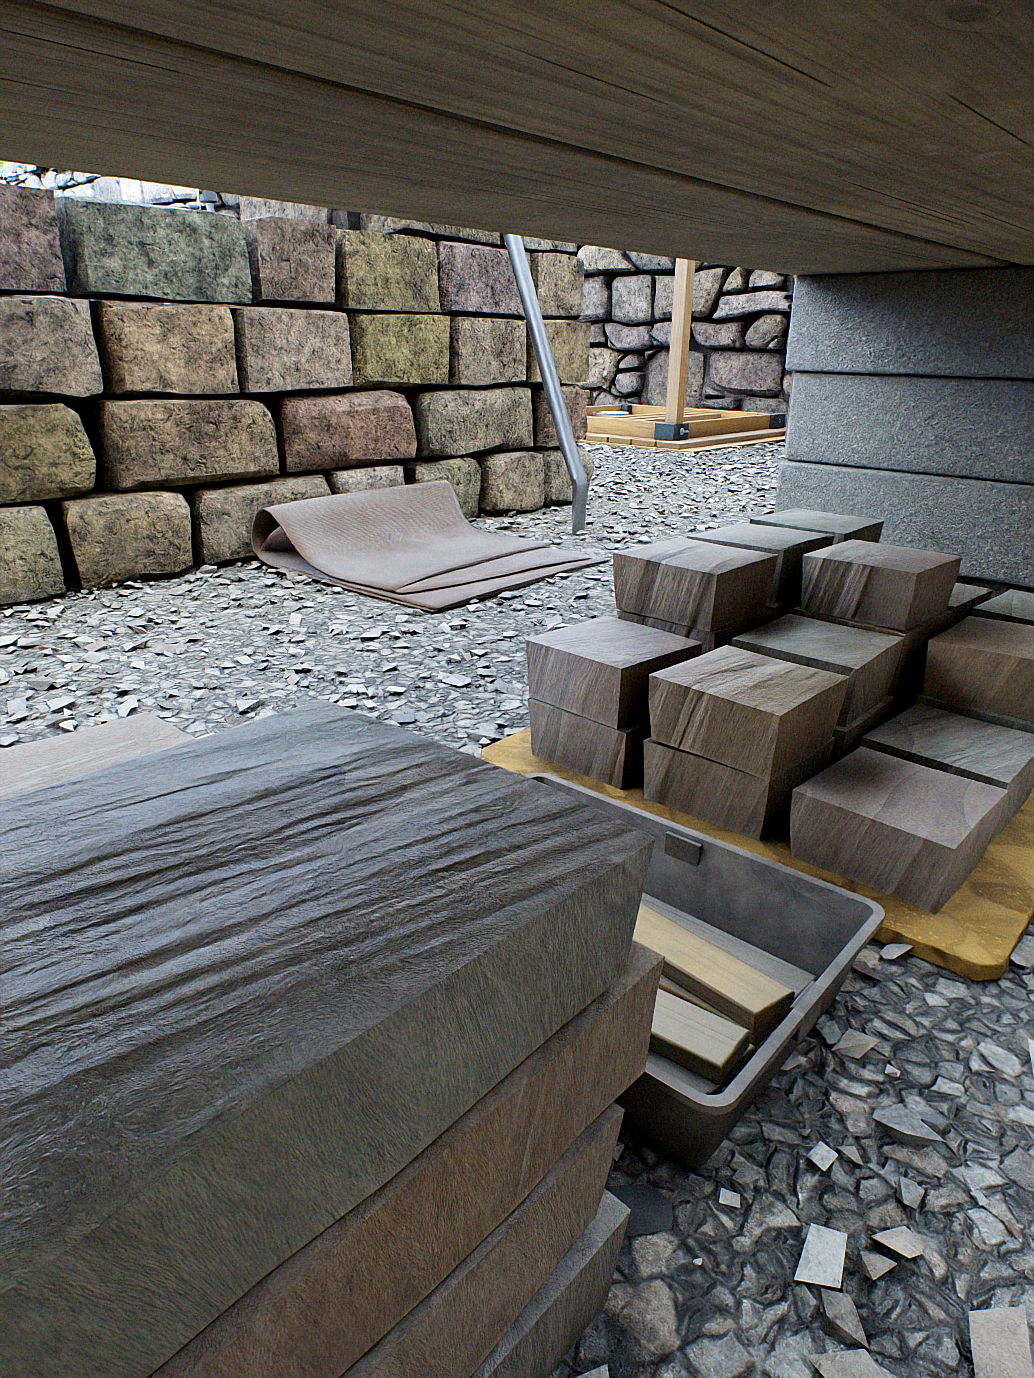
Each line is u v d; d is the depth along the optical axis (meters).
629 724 0.662
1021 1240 0.348
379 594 1.209
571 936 0.227
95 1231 0.139
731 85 0.278
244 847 0.235
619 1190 0.362
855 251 0.740
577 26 0.228
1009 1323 0.311
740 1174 0.369
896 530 0.976
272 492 1.394
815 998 0.394
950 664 0.703
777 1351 0.307
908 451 0.957
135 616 1.120
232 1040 0.172
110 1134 0.151
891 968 0.501
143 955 0.195
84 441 1.178
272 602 1.174
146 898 0.213
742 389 3.764
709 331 3.787
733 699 0.578
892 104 0.296
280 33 0.237
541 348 1.579
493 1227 0.240
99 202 1.149
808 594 0.767
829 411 1.003
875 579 0.721
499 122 0.328
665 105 0.302
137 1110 0.156
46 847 0.232
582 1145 0.270
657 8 0.215
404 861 0.231
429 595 1.199
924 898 0.528
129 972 0.189
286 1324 0.180
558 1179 0.261
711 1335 0.312
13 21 0.231
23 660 0.940
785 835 0.610
